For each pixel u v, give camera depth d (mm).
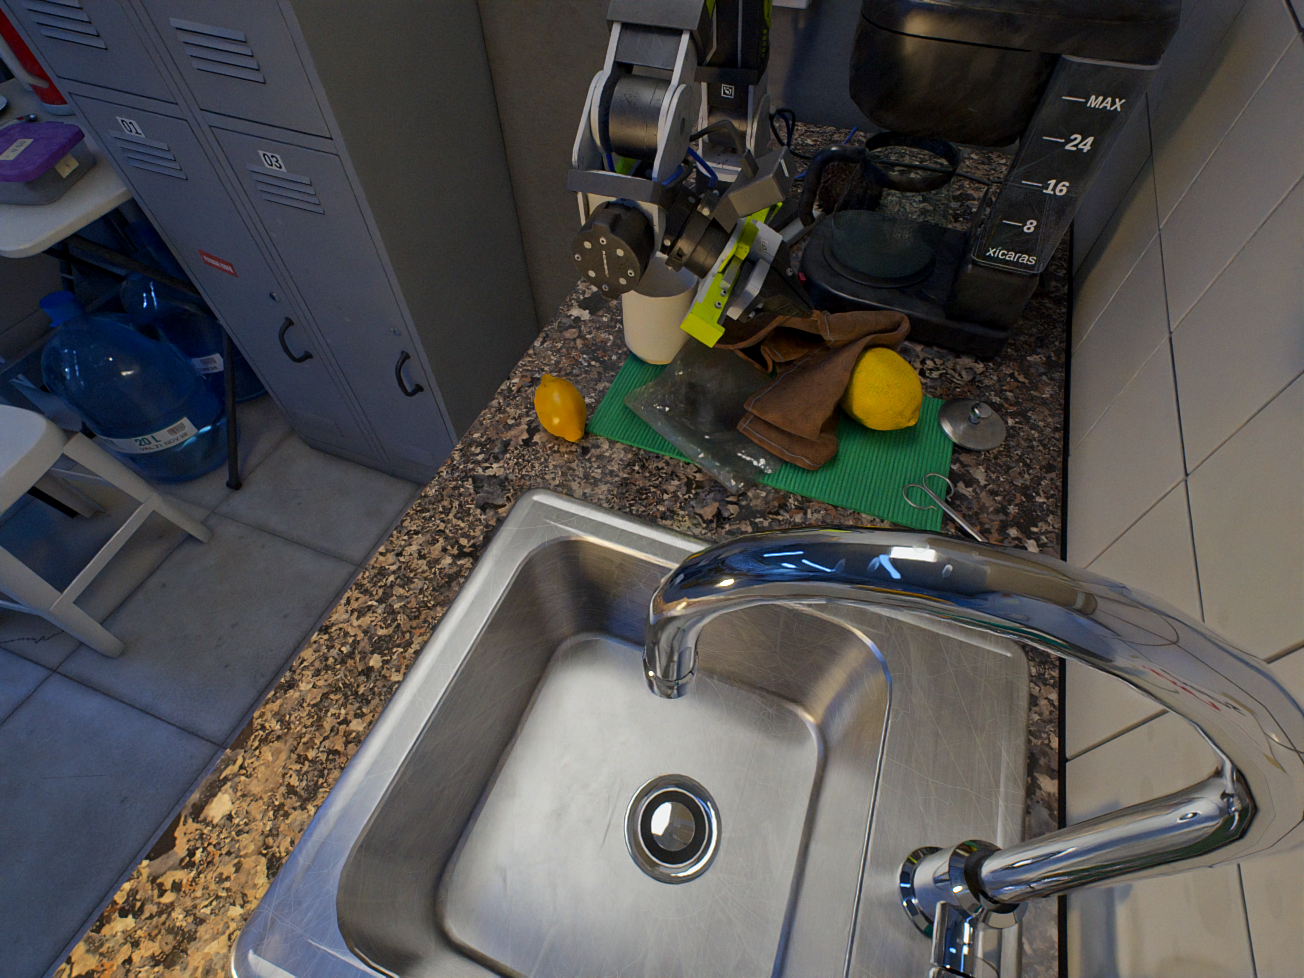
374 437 1602
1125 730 417
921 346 741
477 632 534
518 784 626
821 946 458
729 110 729
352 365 1387
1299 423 349
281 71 889
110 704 1394
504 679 599
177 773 1310
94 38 971
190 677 1426
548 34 1116
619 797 618
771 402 639
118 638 1482
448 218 1206
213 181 1108
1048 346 738
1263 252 432
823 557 177
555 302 1586
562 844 595
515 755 641
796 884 573
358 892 449
